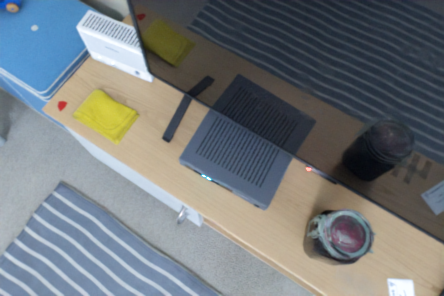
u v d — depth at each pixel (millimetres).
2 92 1427
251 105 692
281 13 443
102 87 916
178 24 600
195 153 806
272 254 764
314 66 491
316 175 833
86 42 869
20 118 1384
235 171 791
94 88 915
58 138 1354
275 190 776
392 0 345
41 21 1063
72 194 1261
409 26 358
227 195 812
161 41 685
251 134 826
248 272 1179
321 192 818
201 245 1210
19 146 1339
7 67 1003
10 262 1170
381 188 670
